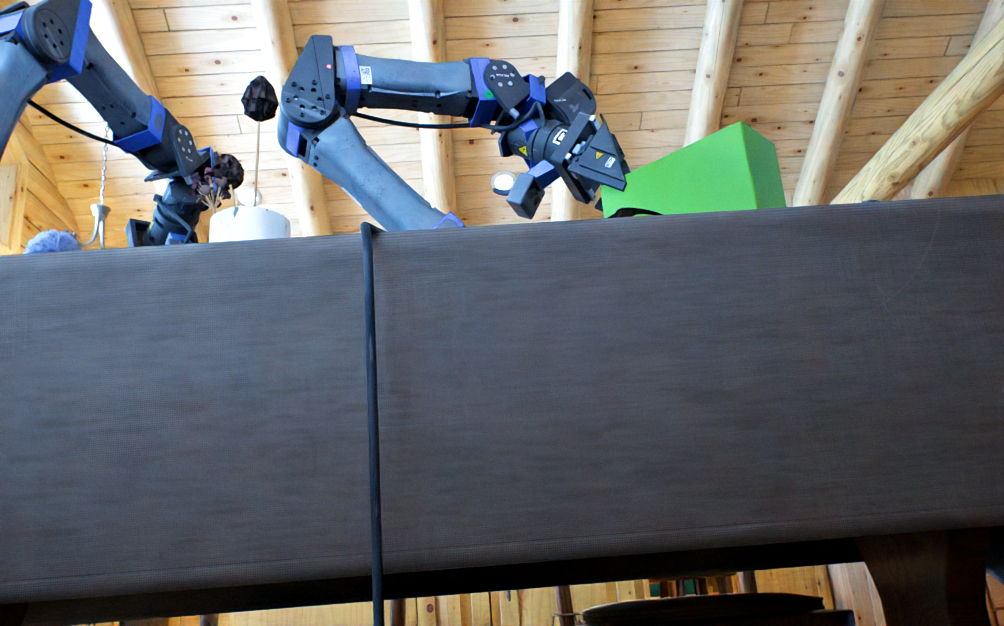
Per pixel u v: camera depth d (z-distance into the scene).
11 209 4.801
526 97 1.082
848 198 4.860
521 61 5.068
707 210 0.885
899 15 5.050
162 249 0.557
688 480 0.526
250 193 5.561
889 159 4.385
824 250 0.573
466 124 1.107
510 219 5.900
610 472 0.526
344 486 0.520
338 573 0.504
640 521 0.517
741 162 0.867
